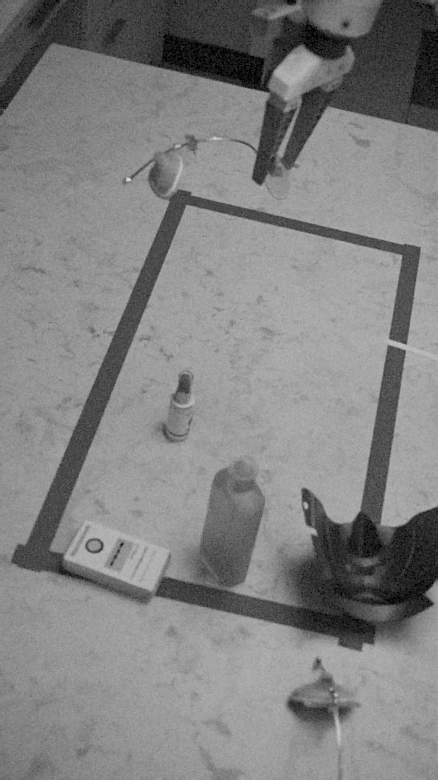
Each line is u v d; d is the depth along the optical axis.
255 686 1.130
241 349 1.488
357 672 1.158
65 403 1.373
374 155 1.881
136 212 1.673
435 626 1.213
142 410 1.383
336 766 1.080
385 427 1.421
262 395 1.431
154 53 3.753
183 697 1.110
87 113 1.849
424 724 1.126
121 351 1.453
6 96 2.904
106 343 1.460
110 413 1.371
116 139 1.806
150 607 1.179
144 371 1.432
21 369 1.404
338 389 1.459
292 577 1.233
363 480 1.351
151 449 1.339
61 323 1.475
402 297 1.616
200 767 1.060
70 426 1.347
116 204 1.680
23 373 1.399
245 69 3.740
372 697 1.140
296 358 1.491
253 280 1.596
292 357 1.491
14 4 2.115
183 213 1.688
